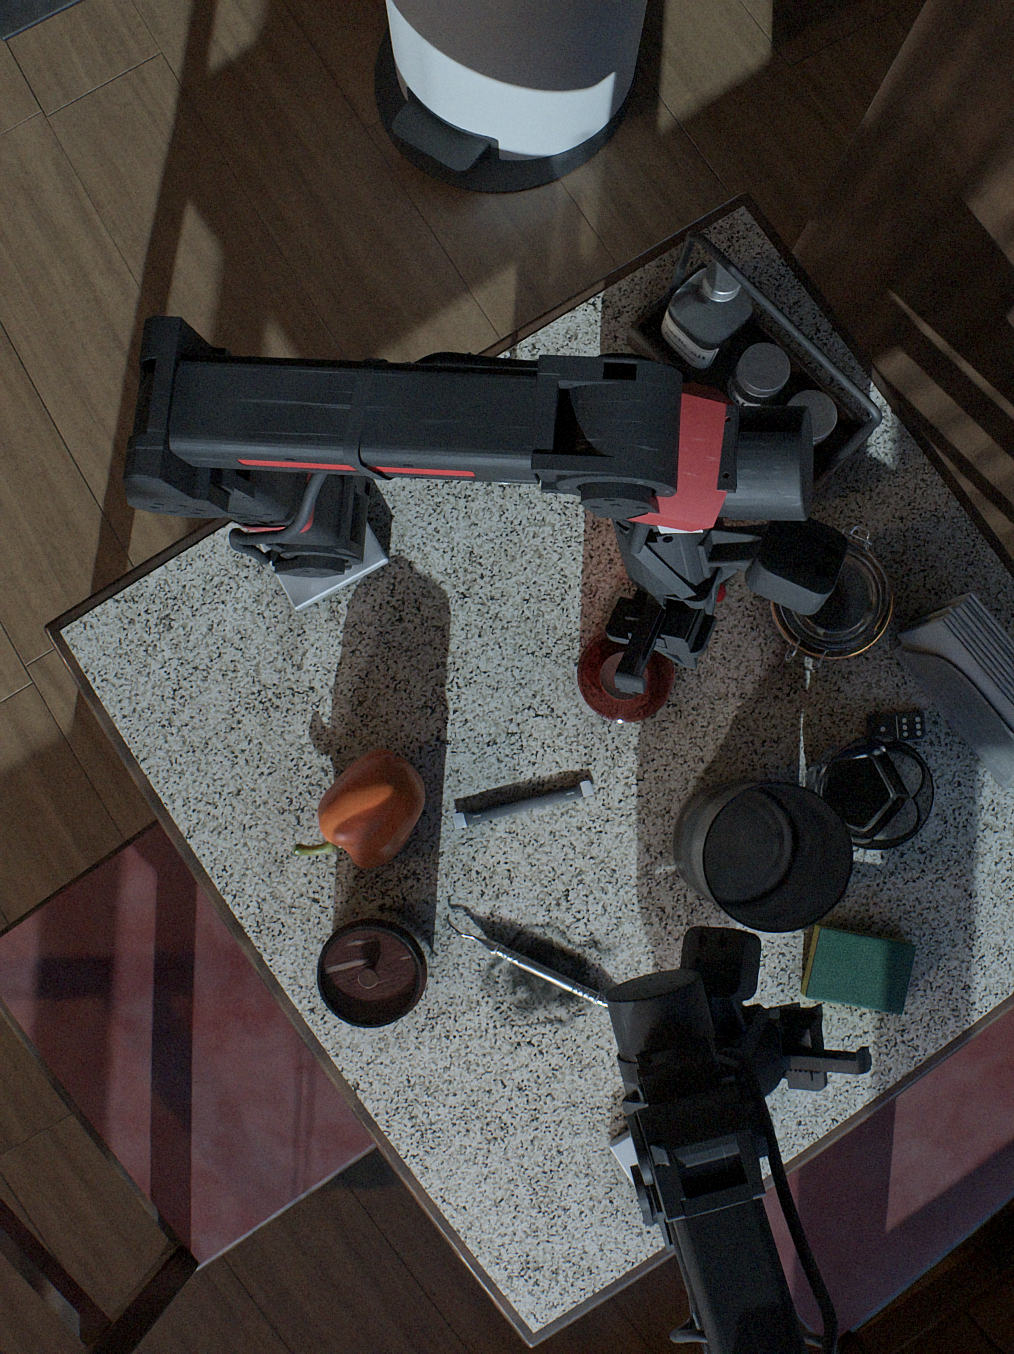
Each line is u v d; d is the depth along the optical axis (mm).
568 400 730
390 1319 1639
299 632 1147
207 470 763
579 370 720
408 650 1154
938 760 1179
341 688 1140
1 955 1295
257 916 1085
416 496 1187
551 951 1104
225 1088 1290
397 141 2046
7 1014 1302
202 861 1090
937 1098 1364
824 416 1150
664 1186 770
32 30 2034
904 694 1191
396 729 1136
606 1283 1038
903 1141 1349
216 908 1084
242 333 1955
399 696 1144
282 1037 1310
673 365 785
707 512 761
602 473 706
